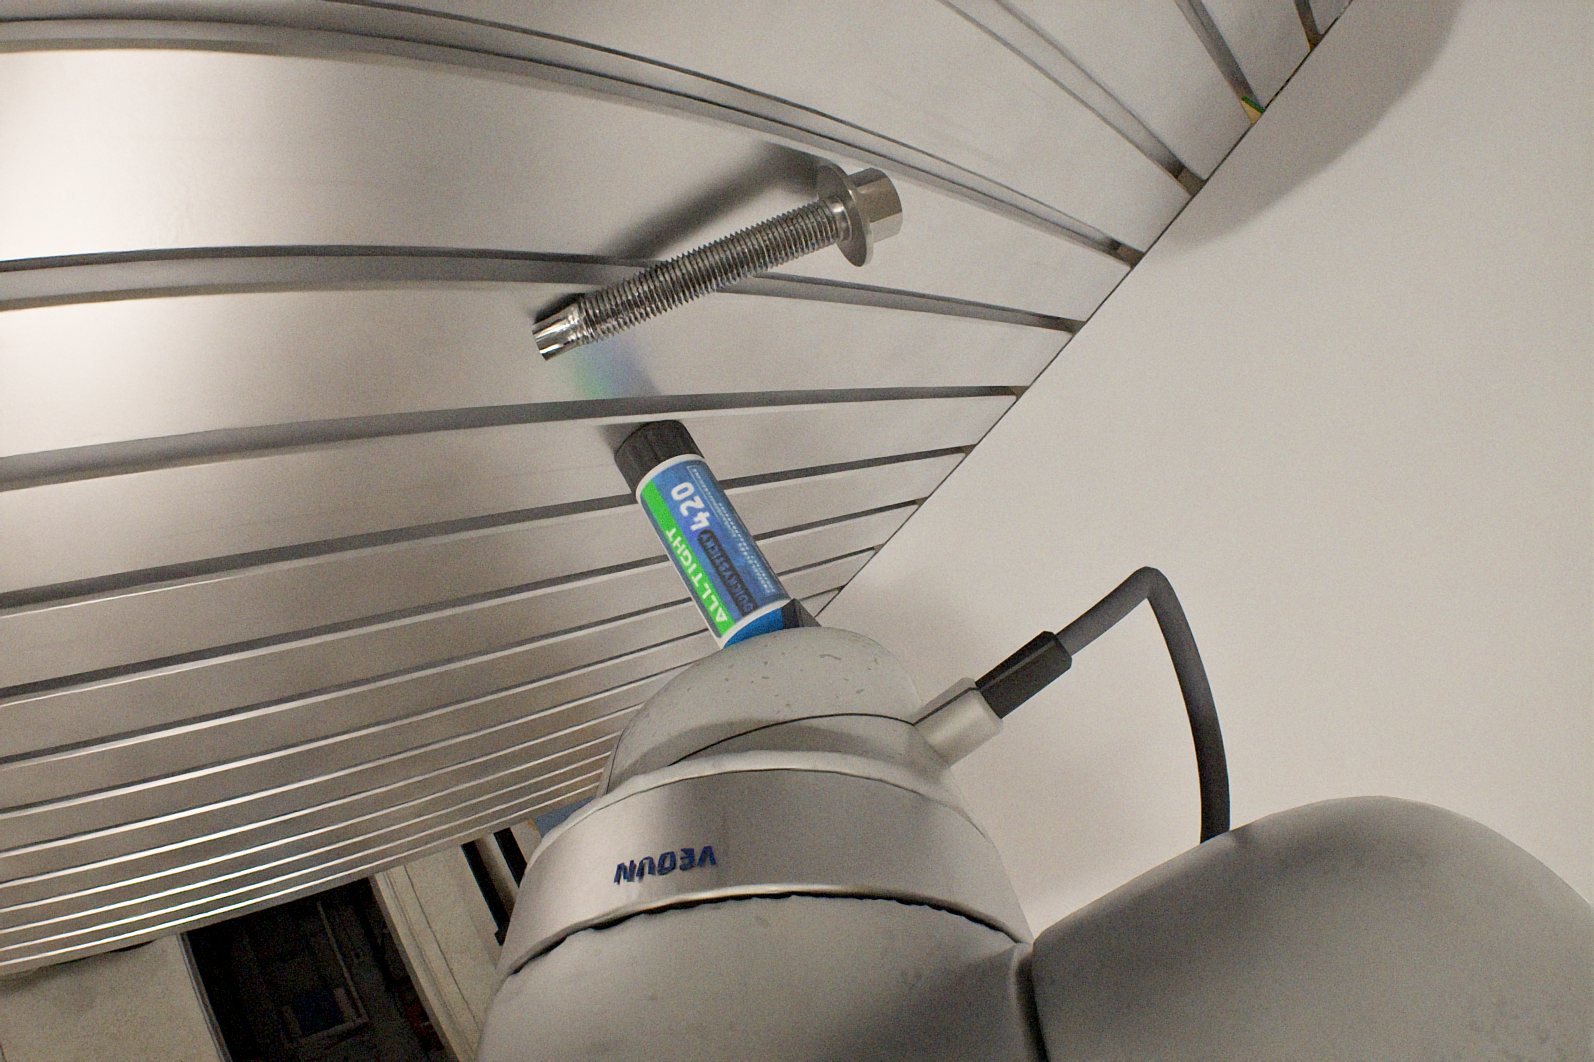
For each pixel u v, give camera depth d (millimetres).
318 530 175
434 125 111
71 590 135
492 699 332
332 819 349
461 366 162
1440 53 197
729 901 66
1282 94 256
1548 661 199
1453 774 231
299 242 113
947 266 242
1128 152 239
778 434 275
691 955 60
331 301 127
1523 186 185
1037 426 382
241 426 135
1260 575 301
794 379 250
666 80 142
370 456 167
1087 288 319
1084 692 377
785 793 81
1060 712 390
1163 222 305
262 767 257
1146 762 352
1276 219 272
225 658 191
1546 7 153
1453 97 199
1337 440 268
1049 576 387
